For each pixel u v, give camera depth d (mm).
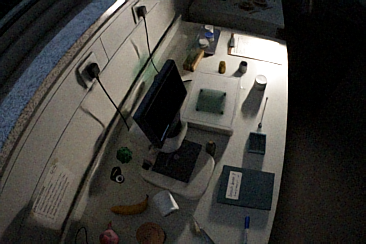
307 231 1377
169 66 453
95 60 638
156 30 1132
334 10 1001
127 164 870
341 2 1068
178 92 499
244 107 974
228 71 1101
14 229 404
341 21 1093
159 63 1170
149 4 877
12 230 396
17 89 384
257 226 695
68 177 701
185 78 1094
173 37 1293
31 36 456
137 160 877
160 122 449
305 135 1839
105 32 654
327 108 1976
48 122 513
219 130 882
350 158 1645
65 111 573
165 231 718
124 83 962
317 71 1565
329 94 1647
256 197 742
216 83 993
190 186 749
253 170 800
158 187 811
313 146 1770
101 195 804
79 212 739
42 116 486
